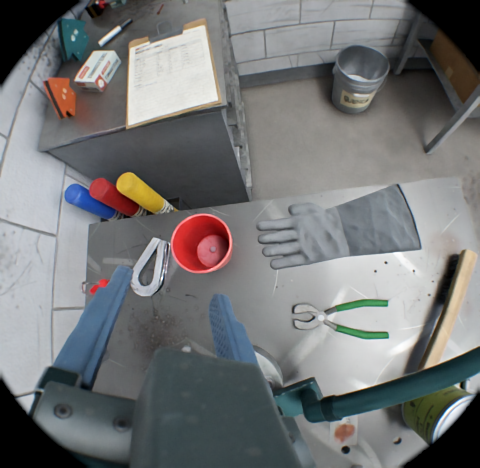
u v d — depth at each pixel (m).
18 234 0.525
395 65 1.490
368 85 1.244
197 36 0.589
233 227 0.520
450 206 0.468
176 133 0.626
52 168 0.649
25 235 0.545
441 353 0.374
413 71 1.518
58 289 0.628
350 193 0.504
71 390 0.058
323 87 1.572
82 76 0.568
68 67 0.651
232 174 0.872
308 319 0.457
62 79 0.556
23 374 0.468
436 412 0.301
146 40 0.617
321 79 1.590
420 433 0.320
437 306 0.428
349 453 0.388
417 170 1.354
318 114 1.526
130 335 0.495
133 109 0.555
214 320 0.163
